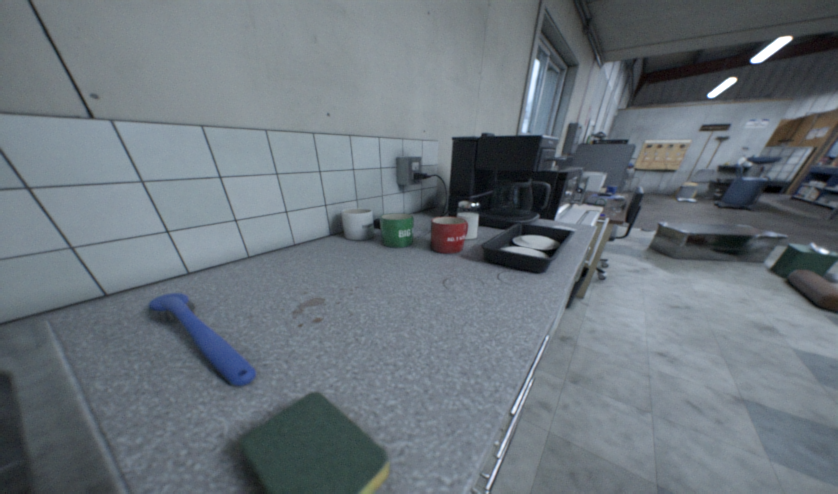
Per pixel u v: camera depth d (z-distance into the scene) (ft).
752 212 15.800
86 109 1.301
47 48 1.118
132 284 1.547
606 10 6.640
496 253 1.882
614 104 18.330
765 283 7.089
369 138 2.578
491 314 1.346
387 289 1.581
